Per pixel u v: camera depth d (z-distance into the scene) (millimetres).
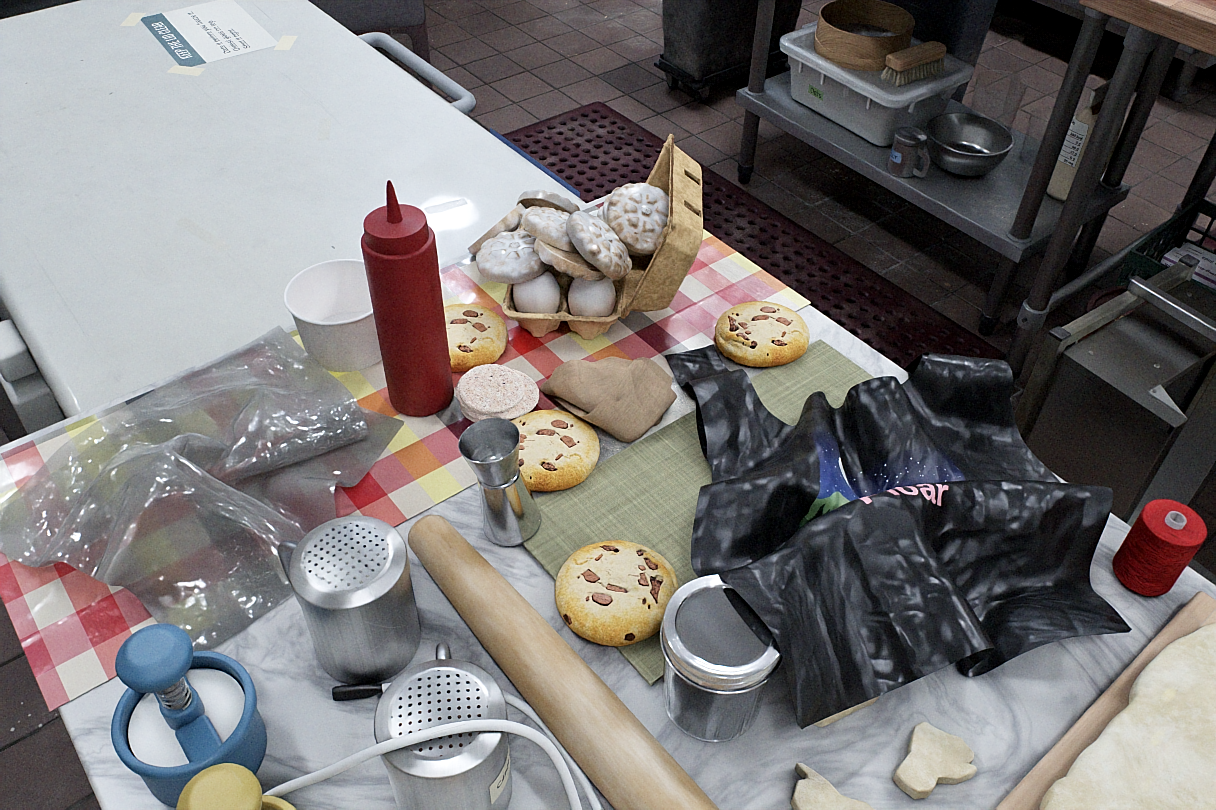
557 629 696
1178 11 1479
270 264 1050
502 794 582
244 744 592
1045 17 3683
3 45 1410
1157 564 698
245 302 1003
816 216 2694
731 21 2979
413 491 782
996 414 831
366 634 621
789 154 2924
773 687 667
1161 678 634
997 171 2362
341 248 1073
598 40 3447
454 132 1255
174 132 1242
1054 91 3259
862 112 2411
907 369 904
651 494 781
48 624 688
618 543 724
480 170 1191
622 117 3046
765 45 2516
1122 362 1365
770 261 2518
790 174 2845
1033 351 2311
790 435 813
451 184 1168
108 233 1084
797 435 777
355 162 1199
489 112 3070
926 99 2384
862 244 2605
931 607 640
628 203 894
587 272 847
